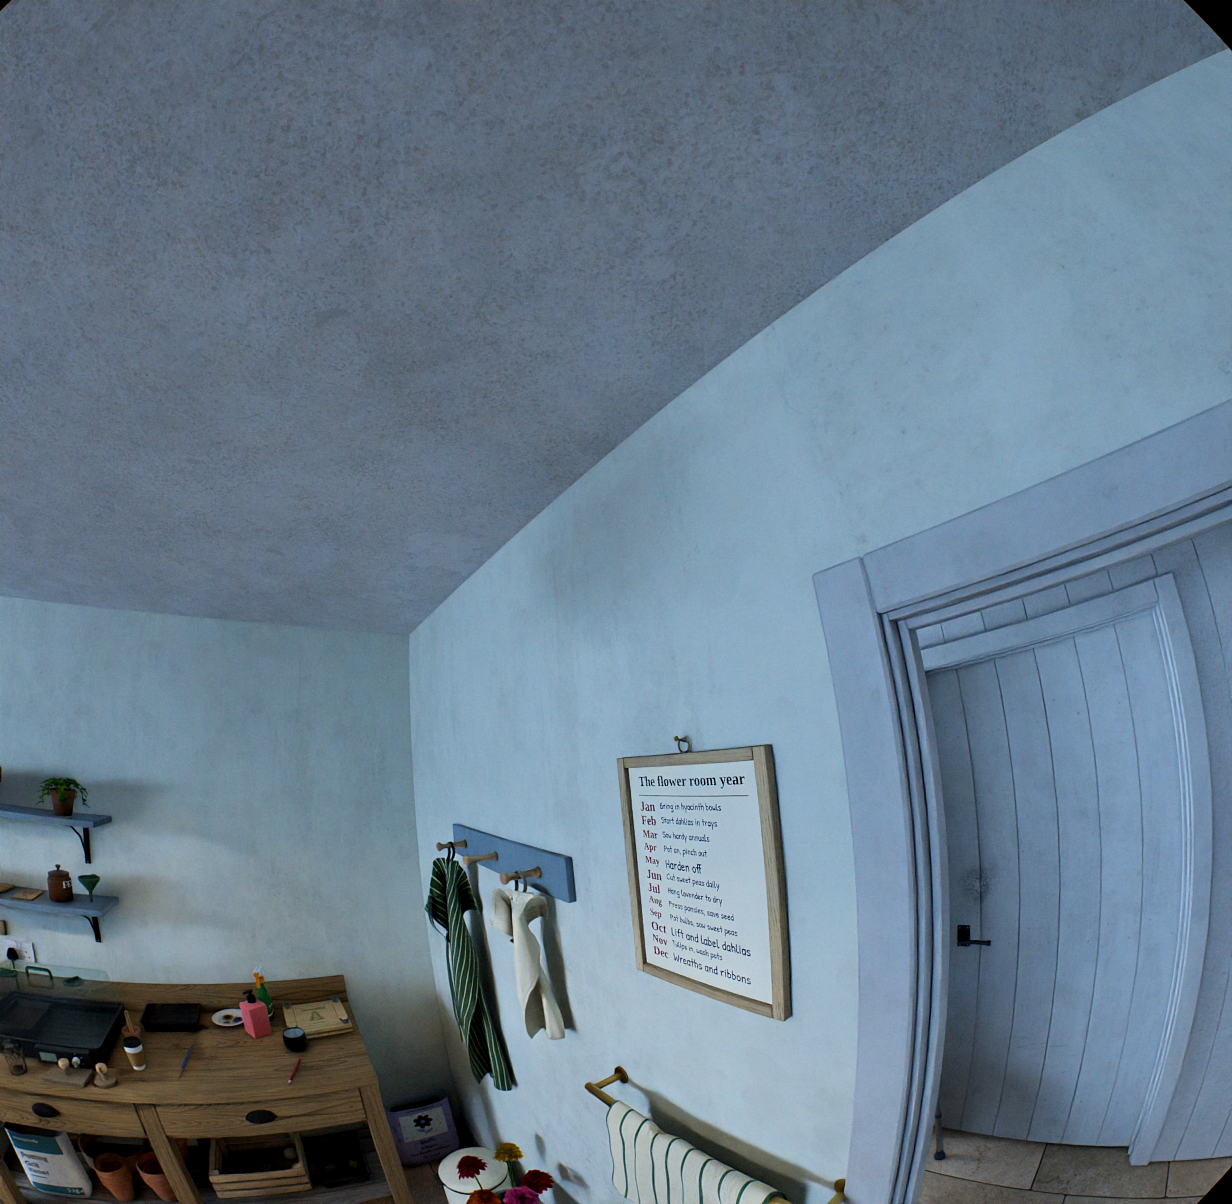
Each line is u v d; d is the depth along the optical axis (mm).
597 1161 719
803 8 201
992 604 404
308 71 224
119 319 398
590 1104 775
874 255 480
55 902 829
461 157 358
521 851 1064
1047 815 1097
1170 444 220
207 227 342
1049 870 1043
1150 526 251
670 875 689
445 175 375
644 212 449
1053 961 926
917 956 377
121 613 1386
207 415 636
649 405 810
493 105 307
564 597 1035
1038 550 333
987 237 351
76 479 660
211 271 399
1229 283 136
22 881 830
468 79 276
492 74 275
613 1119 577
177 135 225
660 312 606
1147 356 233
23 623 1092
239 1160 765
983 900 1206
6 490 588
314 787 1705
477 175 382
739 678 642
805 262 513
